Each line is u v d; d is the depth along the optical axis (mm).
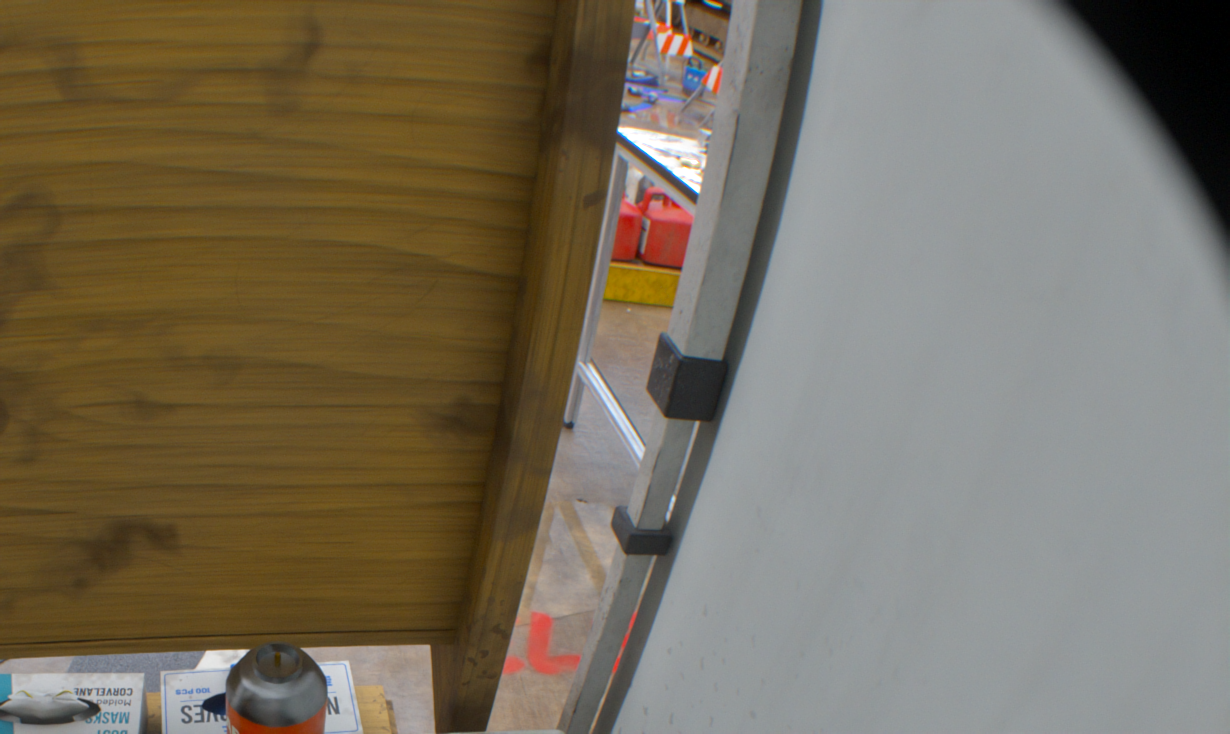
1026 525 384
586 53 460
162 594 856
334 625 896
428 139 551
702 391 707
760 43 475
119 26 480
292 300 646
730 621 739
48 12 467
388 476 770
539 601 2053
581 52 460
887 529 520
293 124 542
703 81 5371
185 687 1218
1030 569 385
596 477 2363
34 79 503
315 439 740
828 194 504
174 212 588
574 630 2000
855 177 467
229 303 646
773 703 679
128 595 854
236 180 572
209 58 502
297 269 627
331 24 486
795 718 649
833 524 580
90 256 609
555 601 2054
